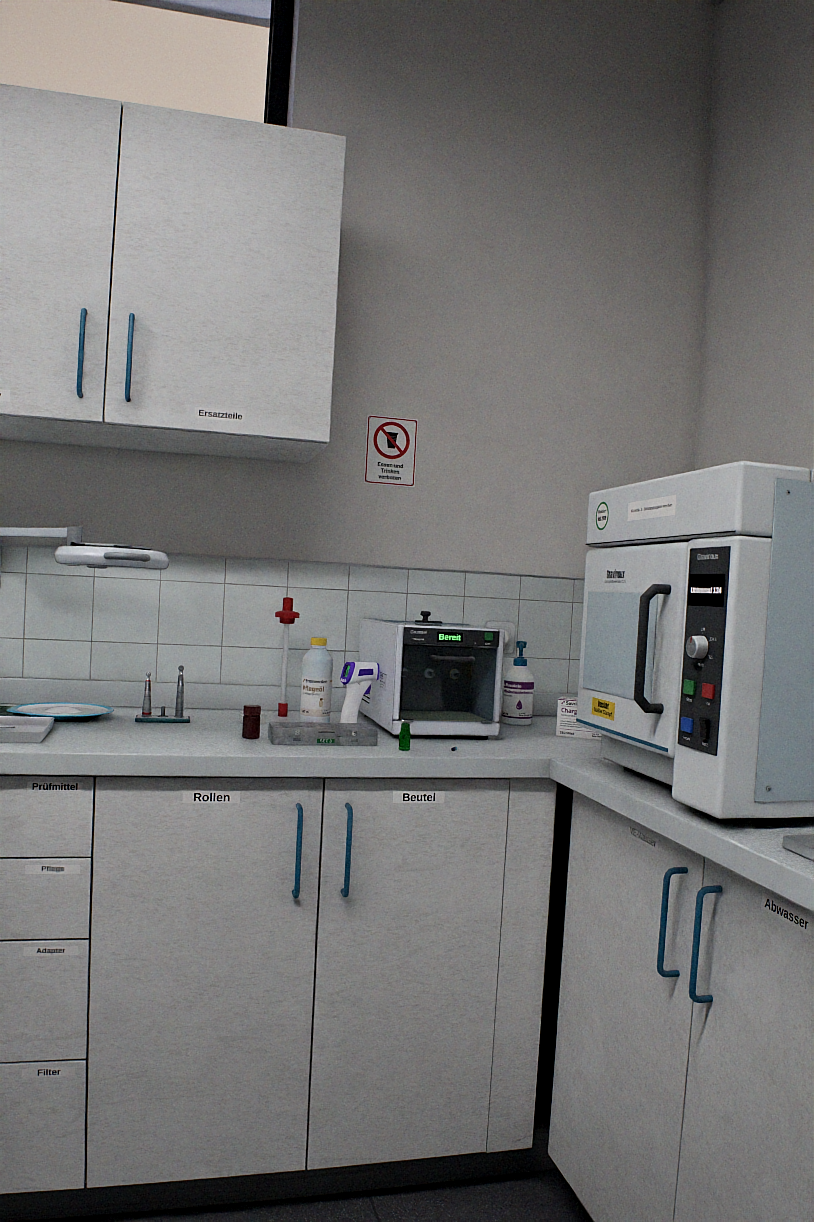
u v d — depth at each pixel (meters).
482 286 2.325
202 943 1.633
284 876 1.664
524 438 2.372
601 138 2.386
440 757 1.707
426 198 2.279
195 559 2.180
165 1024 1.624
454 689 2.077
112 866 1.589
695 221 2.464
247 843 1.645
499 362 2.346
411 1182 1.828
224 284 1.830
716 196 2.431
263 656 2.231
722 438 2.372
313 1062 1.694
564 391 2.393
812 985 1.090
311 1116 1.698
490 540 2.362
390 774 1.683
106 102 1.757
